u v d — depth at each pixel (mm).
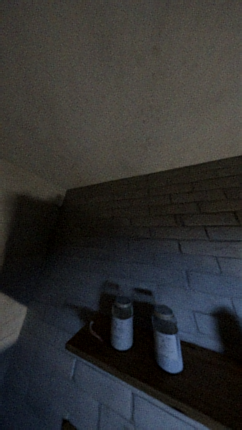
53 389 560
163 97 441
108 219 893
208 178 735
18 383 629
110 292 657
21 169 912
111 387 489
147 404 434
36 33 310
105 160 805
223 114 494
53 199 1131
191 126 550
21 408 574
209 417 267
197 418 271
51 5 272
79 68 371
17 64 366
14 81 407
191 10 273
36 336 708
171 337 385
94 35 310
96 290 690
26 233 878
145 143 654
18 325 758
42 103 471
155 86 410
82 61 357
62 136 623
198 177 764
